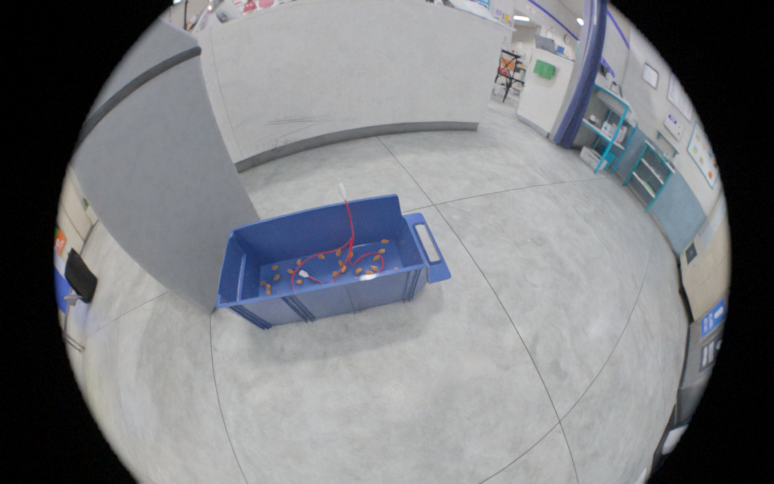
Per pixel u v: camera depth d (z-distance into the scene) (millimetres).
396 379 409
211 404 309
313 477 259
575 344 436
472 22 511
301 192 735
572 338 448
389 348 447
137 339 325
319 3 319
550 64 876
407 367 424
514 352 439
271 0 259
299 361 415
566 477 194
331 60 588
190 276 354
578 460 218
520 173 913
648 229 889
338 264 562
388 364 427
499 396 380
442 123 1083
